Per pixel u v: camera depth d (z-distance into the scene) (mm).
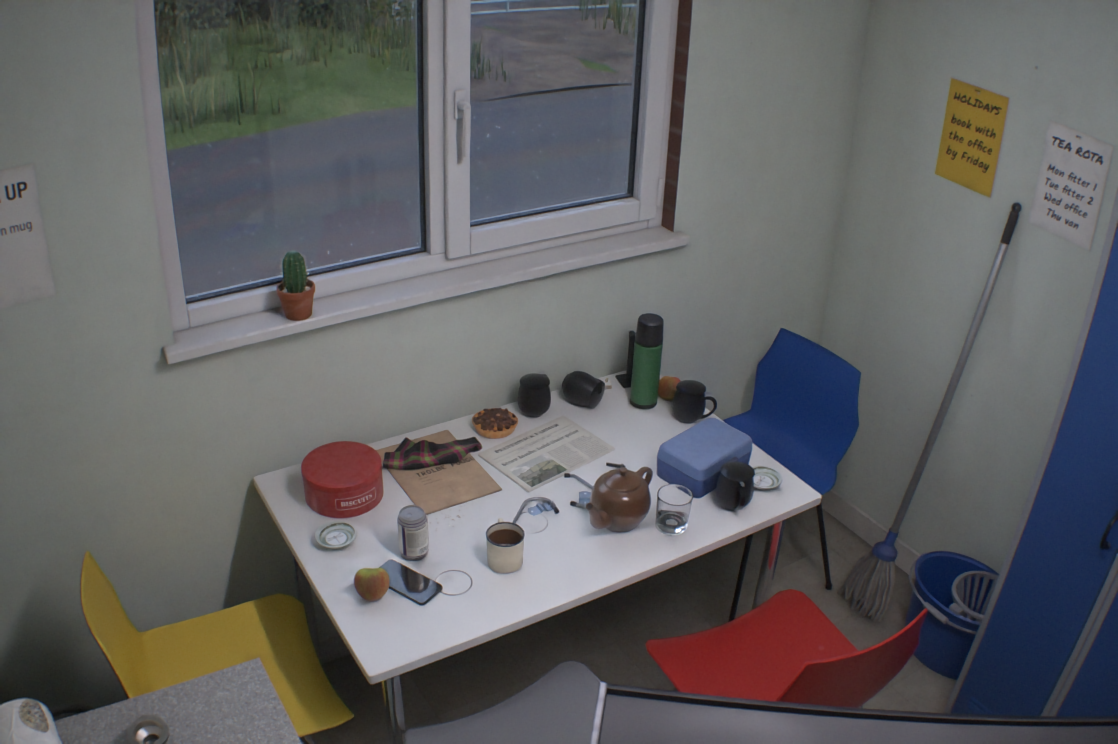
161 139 1979
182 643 2251
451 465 2473
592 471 2480
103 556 2288
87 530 2233
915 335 3005
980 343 2787
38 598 2232
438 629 1984
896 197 2931
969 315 2798
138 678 2085
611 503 2216
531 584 2113
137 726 1442
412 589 2071
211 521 2419
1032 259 2552
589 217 2663
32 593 2216
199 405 2258
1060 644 2213
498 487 2402
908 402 3097
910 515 3200
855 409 2830
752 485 2324
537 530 2273
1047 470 2161
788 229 3054
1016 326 2656
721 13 2534
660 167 2741
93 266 1968
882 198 2982
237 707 1547
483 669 2847
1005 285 2656
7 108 1713
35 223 1851
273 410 2375
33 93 1731
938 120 2710
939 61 2644
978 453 2886
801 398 3036
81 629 2341
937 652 2813
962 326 2832
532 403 2639
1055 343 2550
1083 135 2299
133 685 2029
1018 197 2540
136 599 2396
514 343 2683
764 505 2378
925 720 1298
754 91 2721
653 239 2752
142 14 1830
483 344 2628
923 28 2657
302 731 2031
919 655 2886
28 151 1778
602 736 1284
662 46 2527
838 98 2910
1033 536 2236
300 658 2253
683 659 2284
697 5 2482
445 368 2598
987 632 2427
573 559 2189
